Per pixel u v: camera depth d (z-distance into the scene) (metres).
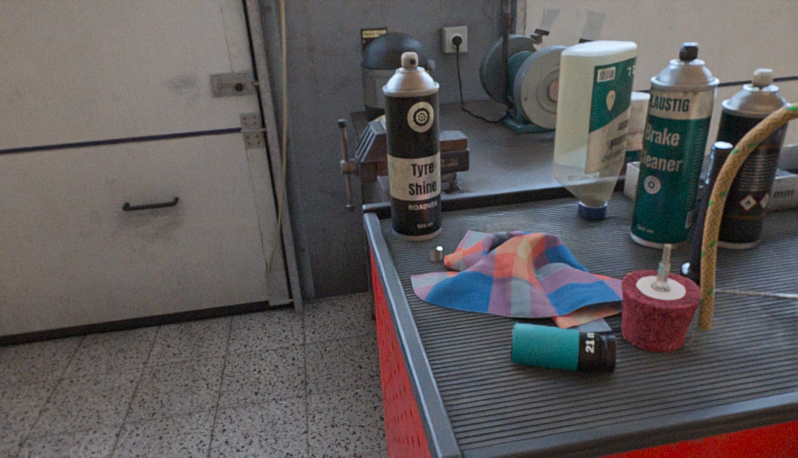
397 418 0.738
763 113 0.597
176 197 2.137
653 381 0.469
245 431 1.793
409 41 1.715
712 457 0.450
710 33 2.237
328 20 2.029
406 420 0.631
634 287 0.506
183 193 2.141
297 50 2.054
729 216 0.654
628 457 0.433
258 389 1.972
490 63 1.740
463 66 2.183
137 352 2.208
